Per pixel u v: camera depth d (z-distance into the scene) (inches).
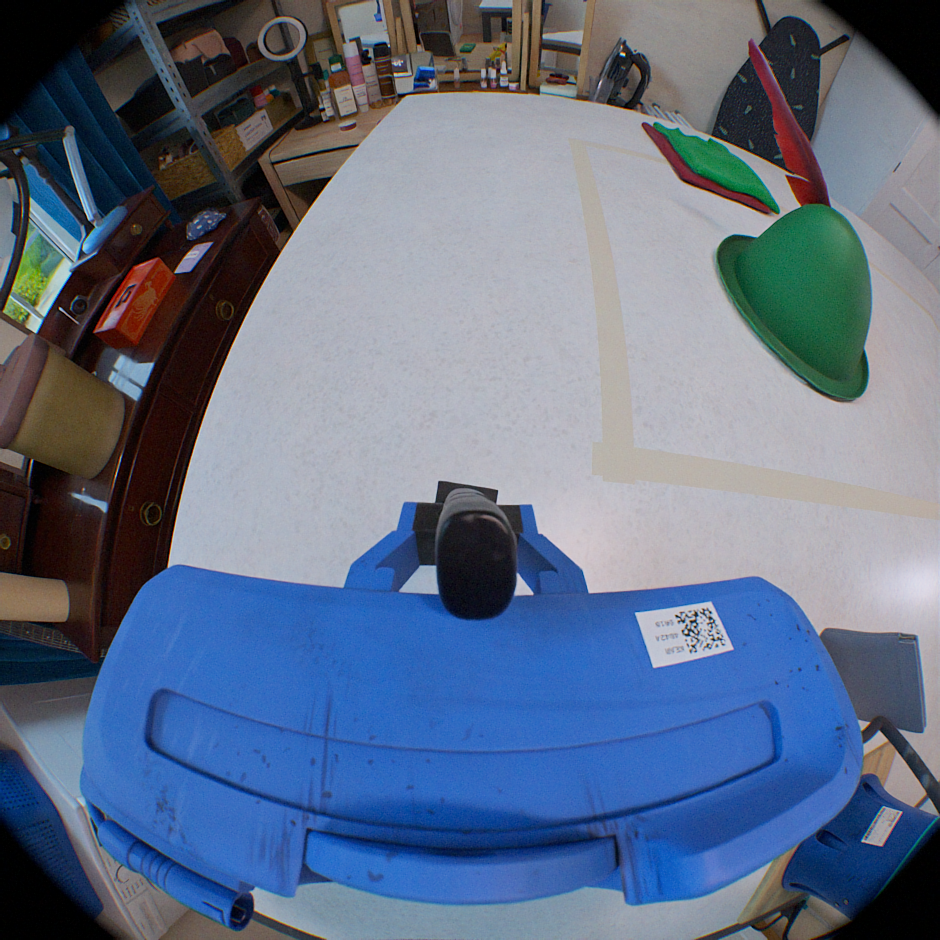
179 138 24.22
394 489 9.00
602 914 4.86
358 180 13.44
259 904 4.75
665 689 2.32
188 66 11.74
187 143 21.82
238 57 19.25
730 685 2.24
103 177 14.38
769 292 9.29
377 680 2.45
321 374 10.07
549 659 2.64
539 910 5.17
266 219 37.89
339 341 10.39
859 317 7.10
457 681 2.48
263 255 26.73
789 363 9.38
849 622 7.11
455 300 10.66
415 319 10.49
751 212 12.82
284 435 9.56
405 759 2.01
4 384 8.14
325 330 10.56
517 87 28.92
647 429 9.24
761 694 2.09
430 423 9.47
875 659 4.54
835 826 3.61
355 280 11.16
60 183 9.93
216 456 9.48
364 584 3.60
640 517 8.58
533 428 9.34
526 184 12.71
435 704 2.32
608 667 2.55
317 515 8.87
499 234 11.59
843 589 7.48
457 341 10.19
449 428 9.41
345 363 10.14
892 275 12.73
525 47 23.23
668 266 11.09
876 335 10.53
